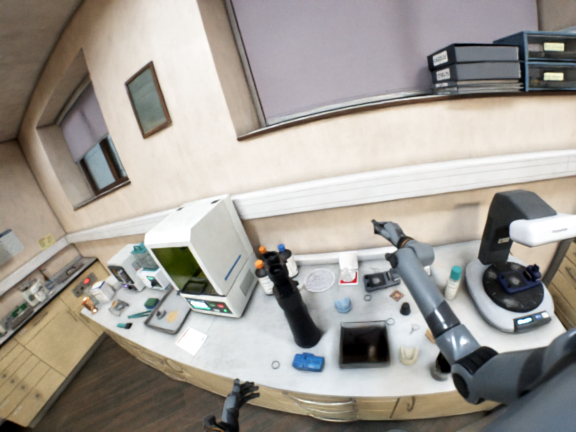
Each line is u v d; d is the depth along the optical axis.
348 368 0.551
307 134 0.786
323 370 0.565
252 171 0.911
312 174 0.866
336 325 0.708
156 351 0.720
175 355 0.697
